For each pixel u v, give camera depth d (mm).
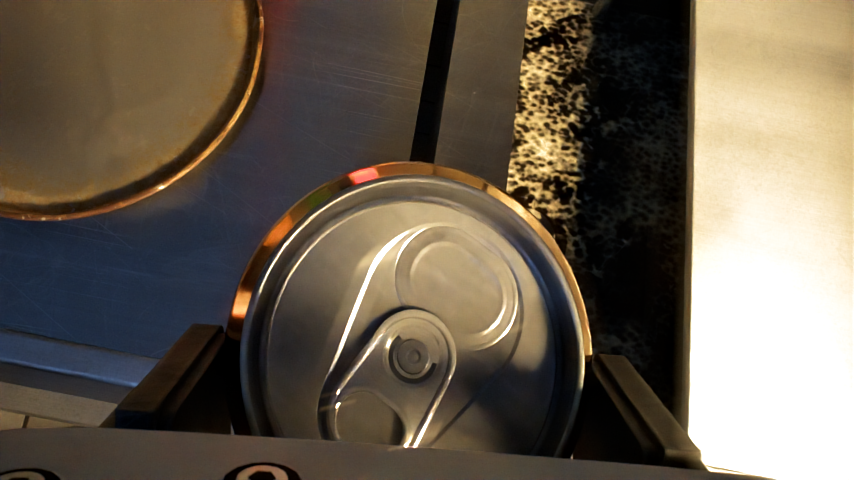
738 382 544
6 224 549
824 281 579
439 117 684
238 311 126
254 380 119
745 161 610
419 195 126
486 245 124
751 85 638
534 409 120
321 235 124
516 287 123
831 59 655
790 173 610
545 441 121
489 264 123
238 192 574
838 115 635
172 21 619
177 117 589
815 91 641
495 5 658
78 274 541
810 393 546
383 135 603
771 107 631
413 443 117
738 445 528
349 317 121
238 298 128
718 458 535
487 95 625
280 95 607
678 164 730
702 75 637
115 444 65
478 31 647
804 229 593
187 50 611
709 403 536
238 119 596
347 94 613
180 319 536
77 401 1151
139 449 65
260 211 570
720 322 559
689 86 638
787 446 530
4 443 64
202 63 608
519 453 119
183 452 64
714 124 620
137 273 545
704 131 617
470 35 644
